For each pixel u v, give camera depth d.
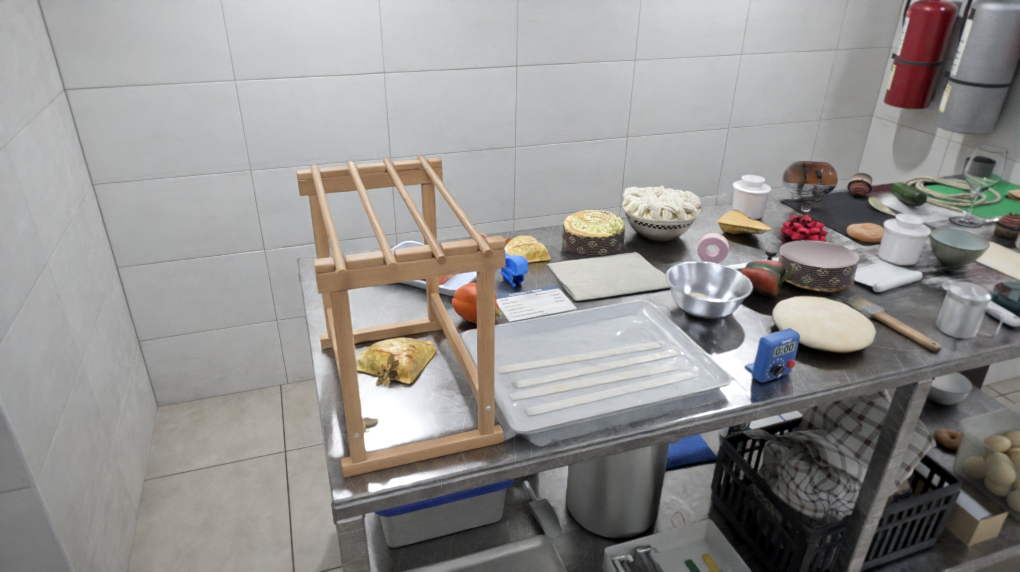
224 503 2.048
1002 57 2.208
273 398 2.496
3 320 1.309
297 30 2.032
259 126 2.120
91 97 1.937
